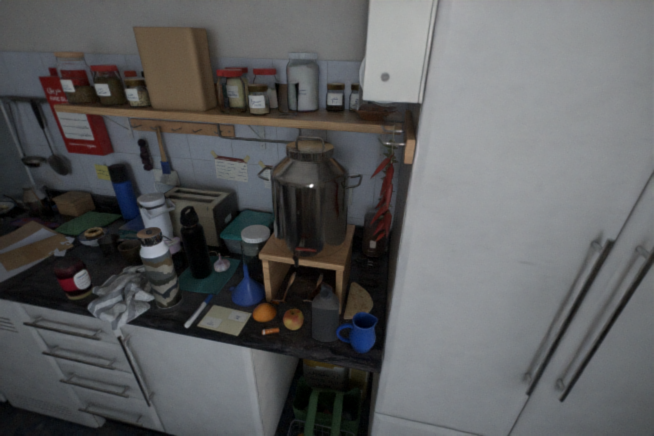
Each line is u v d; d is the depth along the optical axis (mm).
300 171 819
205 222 1249
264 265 965
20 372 1371
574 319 706
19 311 1132
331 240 909
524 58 493
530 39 480
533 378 760
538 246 635
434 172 607
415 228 672
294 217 857
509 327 745
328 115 1028
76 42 1242
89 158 1492
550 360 777
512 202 604
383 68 540
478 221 636
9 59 1330
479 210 625
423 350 839
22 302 1059
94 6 1162
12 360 1330
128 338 1044
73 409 1443
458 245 671
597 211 580
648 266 569
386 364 898
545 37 476
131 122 1335
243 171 1354
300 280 1137
